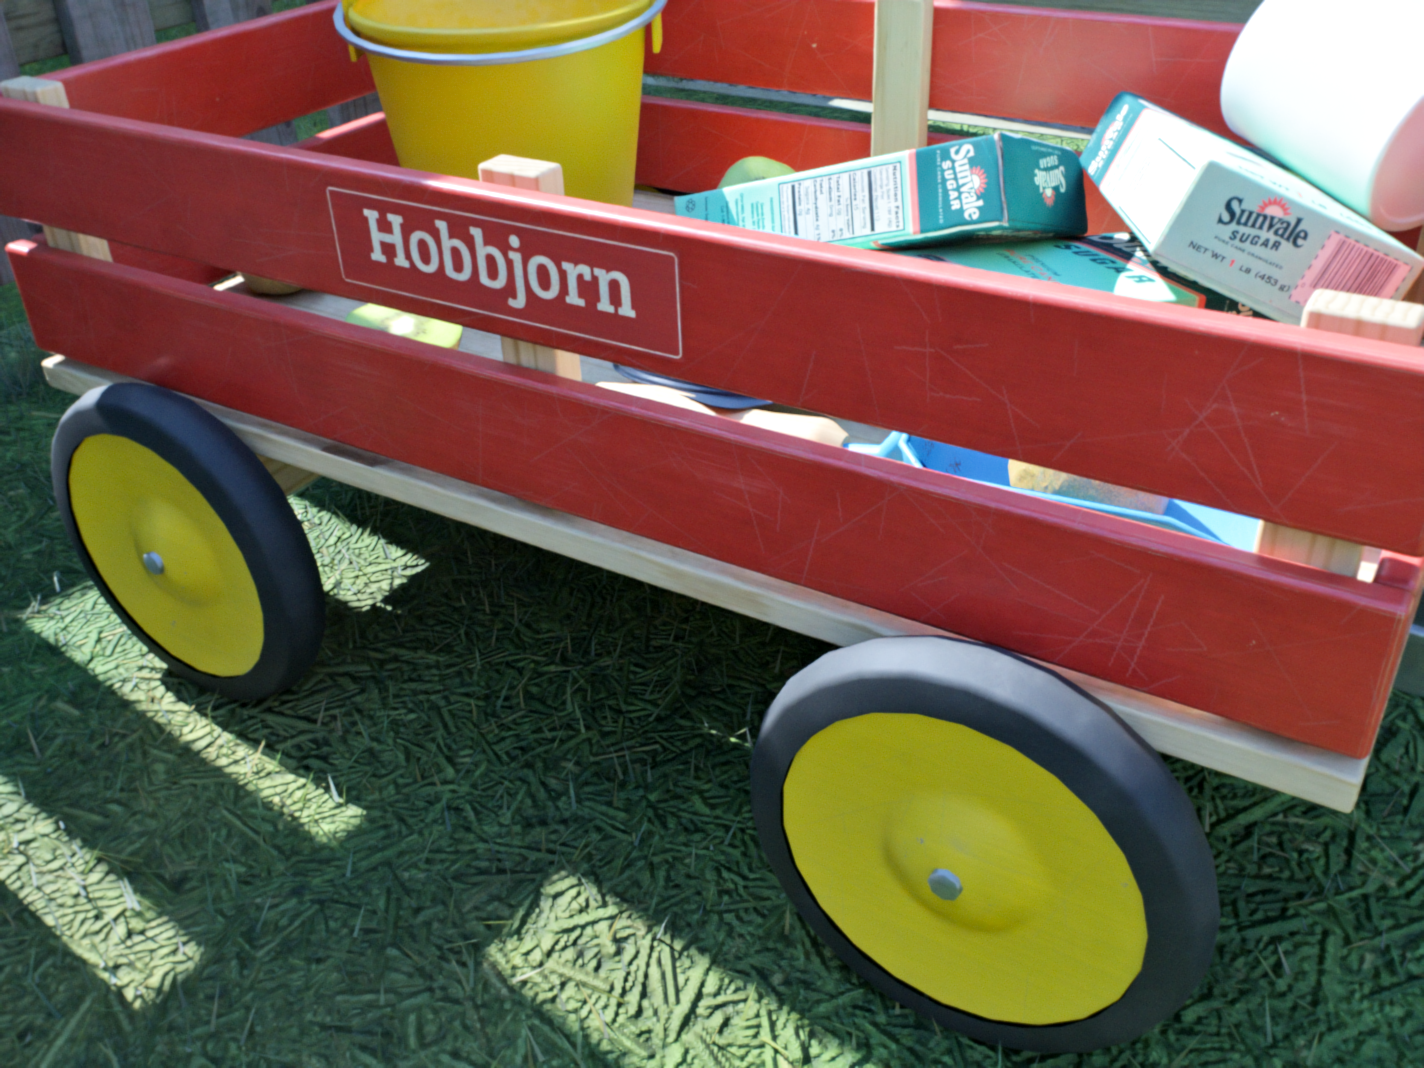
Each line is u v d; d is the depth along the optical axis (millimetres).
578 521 537
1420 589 422
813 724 461
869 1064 494
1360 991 513
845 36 748
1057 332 382
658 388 571
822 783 478
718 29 787
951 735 434
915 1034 504
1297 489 367
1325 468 360
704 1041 504
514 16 771
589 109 679
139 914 567
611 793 618
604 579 762
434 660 707
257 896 573
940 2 713
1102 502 482
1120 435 387
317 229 527
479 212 477
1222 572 390
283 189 527
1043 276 580
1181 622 405
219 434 599
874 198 602
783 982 526
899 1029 506
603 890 569
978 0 1515
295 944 550
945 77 728
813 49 761
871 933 502
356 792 625
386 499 850
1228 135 666
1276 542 391
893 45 720
